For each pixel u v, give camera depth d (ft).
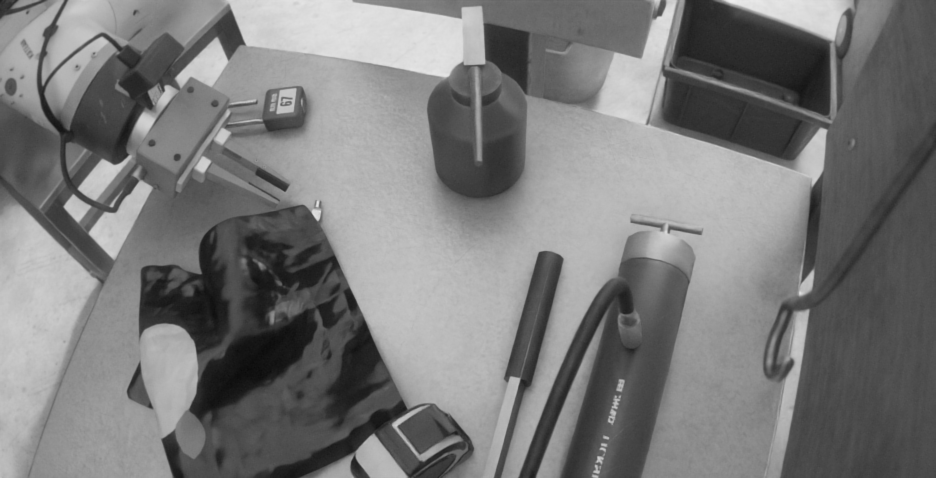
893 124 1.172
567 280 1.969
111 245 5.196
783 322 1.142
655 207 2.040
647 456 1.807
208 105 1.838
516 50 3.285
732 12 5.009
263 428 1.769
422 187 2.077
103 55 1.648
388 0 2.291
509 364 1.834
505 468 1.807
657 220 1.913
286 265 1.912
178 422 1.687
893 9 1.182
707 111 5.072
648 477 1.789
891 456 0.912
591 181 2.071
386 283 1.979
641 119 5.428
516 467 1.807
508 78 1.837
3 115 3.057
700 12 5.132
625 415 1.656
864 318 1.169
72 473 1.817
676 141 2.116
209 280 1.817
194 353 1.728
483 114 1.763
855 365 1.160
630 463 1.633
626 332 1.612
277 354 1.854
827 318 1.386
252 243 1.858
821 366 1.349
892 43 1.198
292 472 1.756
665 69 4.723
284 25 5.891
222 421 1.752
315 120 2.173
